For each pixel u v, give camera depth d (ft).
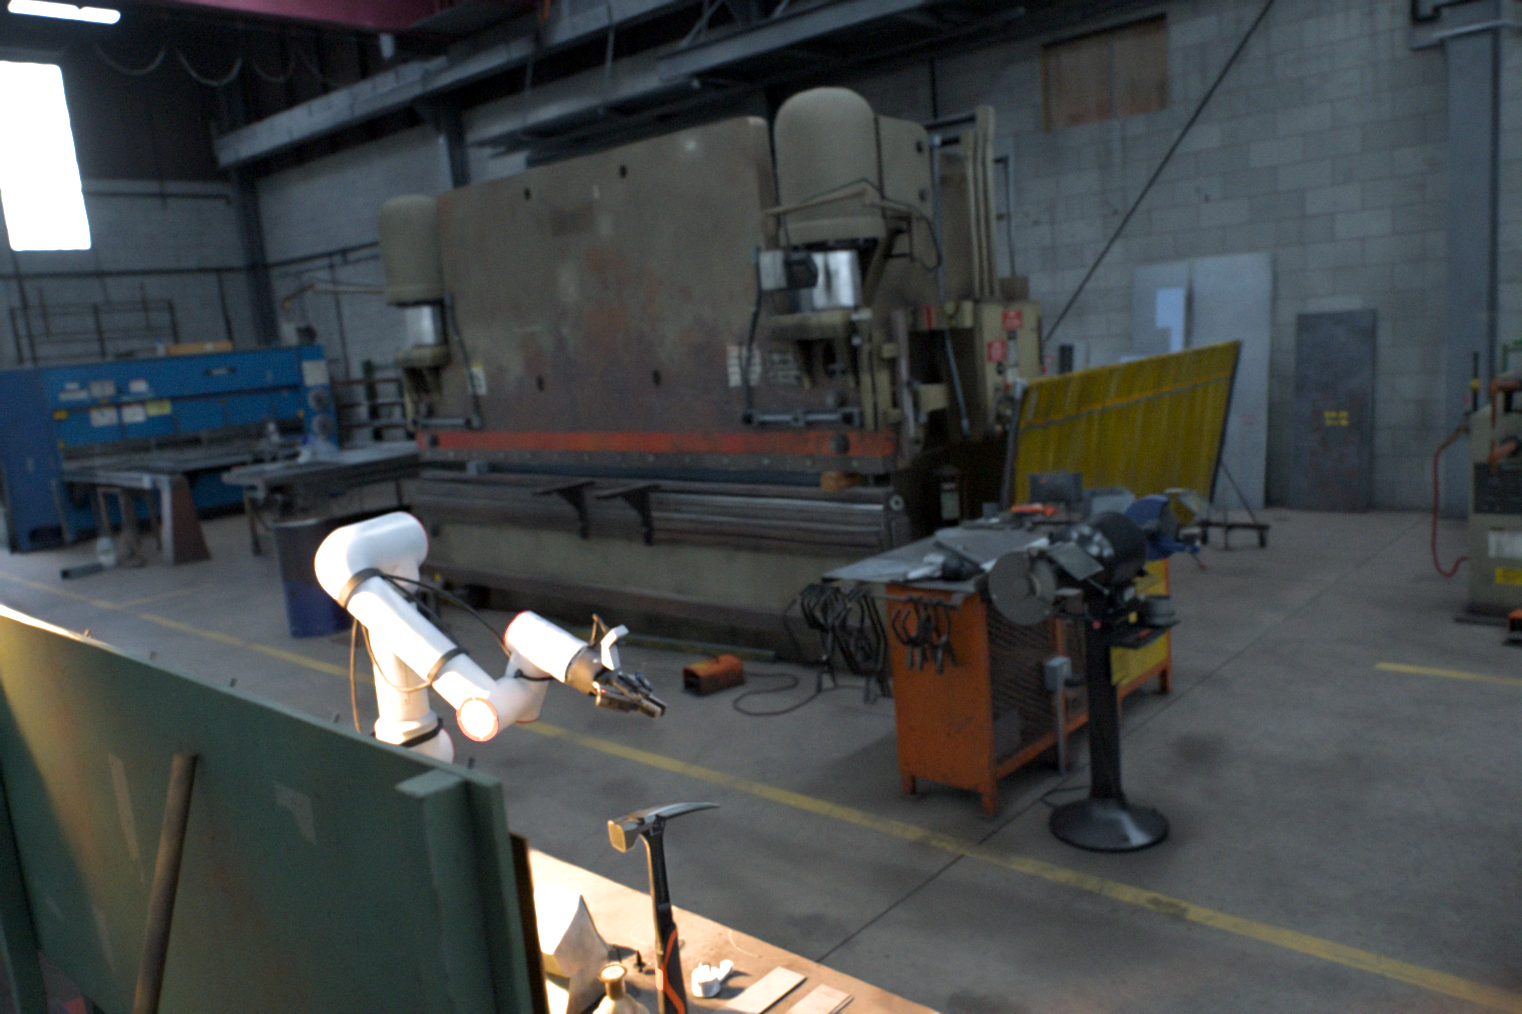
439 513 27.068
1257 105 29.137
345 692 21.079
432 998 2.951
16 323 57.693
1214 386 24.671
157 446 45.087
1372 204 27.811
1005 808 13.865
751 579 20.856
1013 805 13.927
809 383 19.146
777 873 12.760
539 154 47.692
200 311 64.202
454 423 26.606
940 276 20.440
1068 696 14.839
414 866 2.887
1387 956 10.227
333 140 59.341
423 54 45.912
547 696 19.777
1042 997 10.084
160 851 4.048
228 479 31.961
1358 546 25.151
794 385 19.523
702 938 5.919
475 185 24.476
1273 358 29.983
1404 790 13.395
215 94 64.721
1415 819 12.679
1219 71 29.597
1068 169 32.789
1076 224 32.926
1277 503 30.580
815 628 14.193
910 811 14.017
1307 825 12.764
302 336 28.937
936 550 15.426
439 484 27.429
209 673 23.233
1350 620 19.974
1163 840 12.708
